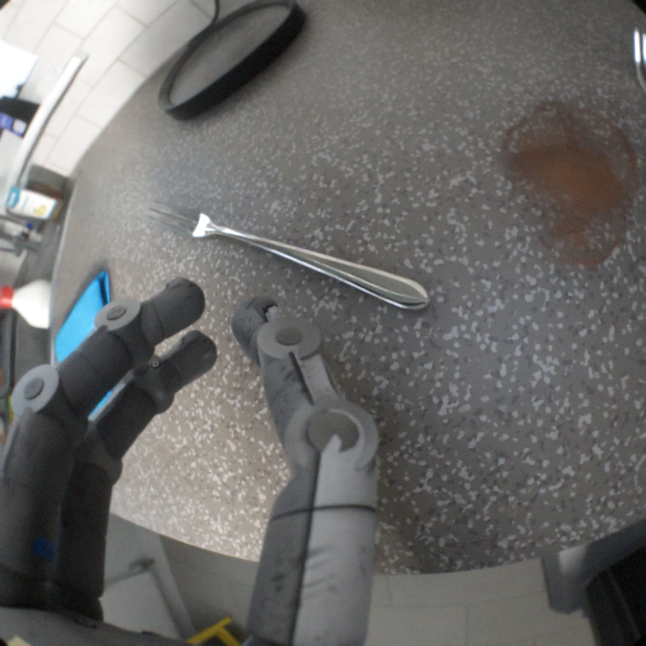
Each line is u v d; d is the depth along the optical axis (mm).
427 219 128
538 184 105
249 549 148
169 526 182
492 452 104
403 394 124
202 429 173
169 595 1344
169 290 90
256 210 175
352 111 154
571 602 401
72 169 471
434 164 129
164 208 226
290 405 72
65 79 259
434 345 121
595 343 89
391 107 143
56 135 371
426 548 108
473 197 119
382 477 123
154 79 339
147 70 338
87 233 322
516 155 110
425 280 126
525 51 106
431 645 743
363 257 140
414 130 136
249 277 170
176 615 1290
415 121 136
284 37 185
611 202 87
